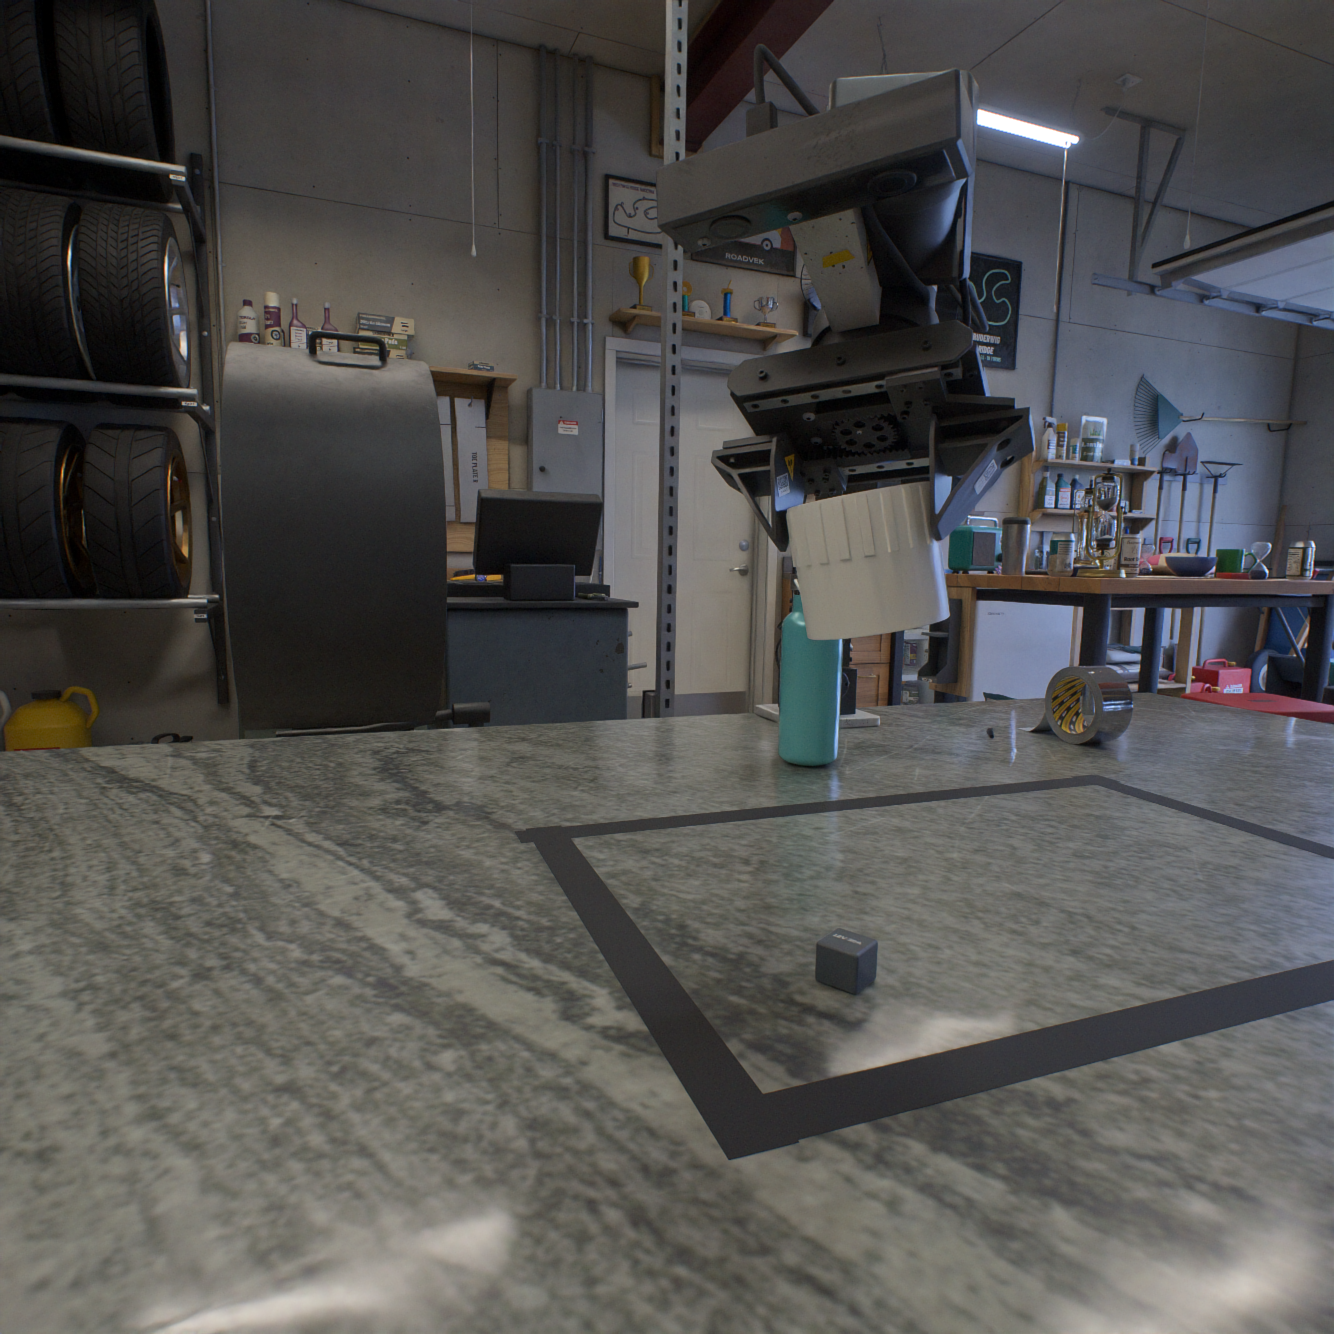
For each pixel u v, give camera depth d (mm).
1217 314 5895
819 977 465
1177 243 5673
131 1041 400
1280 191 5346
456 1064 386
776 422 425
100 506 2943
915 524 378
